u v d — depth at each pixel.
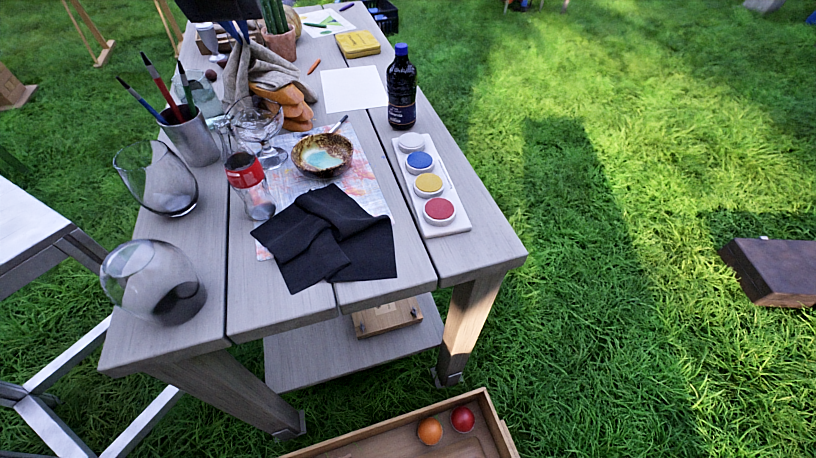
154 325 0.447
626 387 1.051
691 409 1.015
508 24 2.812
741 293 1.276
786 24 2.795
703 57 2.478
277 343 0.936
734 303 1.226
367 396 1.036
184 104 0.617
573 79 2.260
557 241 1.399
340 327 0.965
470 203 0.586
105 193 1.587
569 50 2.562
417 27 2.886
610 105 2.039
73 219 1.507
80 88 2.192
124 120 1.957
